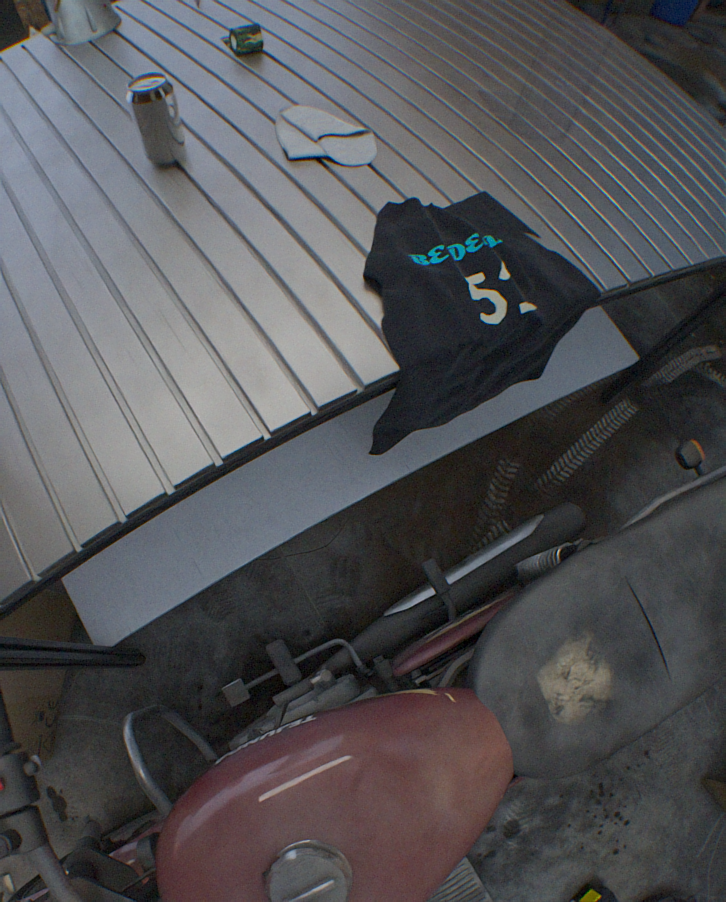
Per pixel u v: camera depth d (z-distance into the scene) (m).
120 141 0.496
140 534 1.156
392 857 0.457
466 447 1.404
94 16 0.473
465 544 1.391
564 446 1.407
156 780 1.366
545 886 1.355
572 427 1.410
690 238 0.497
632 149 0.502
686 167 0.503
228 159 0.493
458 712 0.533
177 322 0.482
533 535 1.032
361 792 0.463
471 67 0.508
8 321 0.483
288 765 0.475
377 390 0.530
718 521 0.526
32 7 1.040
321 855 0.426
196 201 0.490
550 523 1.024
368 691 0.970
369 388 0.492
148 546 1.155
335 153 0.483
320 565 1.389
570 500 1.400
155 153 0.466
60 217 0.490
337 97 0.501
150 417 0.477
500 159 0.496
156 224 0.488
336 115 0.498
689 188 0.500
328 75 0.504
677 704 0.558
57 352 0.481
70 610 1.326
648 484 1.404
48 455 0.476
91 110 0.501
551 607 0.570
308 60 0.506
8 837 0.307
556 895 1.354
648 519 0.555
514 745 0.548
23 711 1.151
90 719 1.371
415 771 0.484
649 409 1.415
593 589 0.566
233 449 0.476
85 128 0.498
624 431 1.411
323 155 0.487
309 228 0.488
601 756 0.570
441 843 0.479
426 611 1.083
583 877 1.356
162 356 0.480
